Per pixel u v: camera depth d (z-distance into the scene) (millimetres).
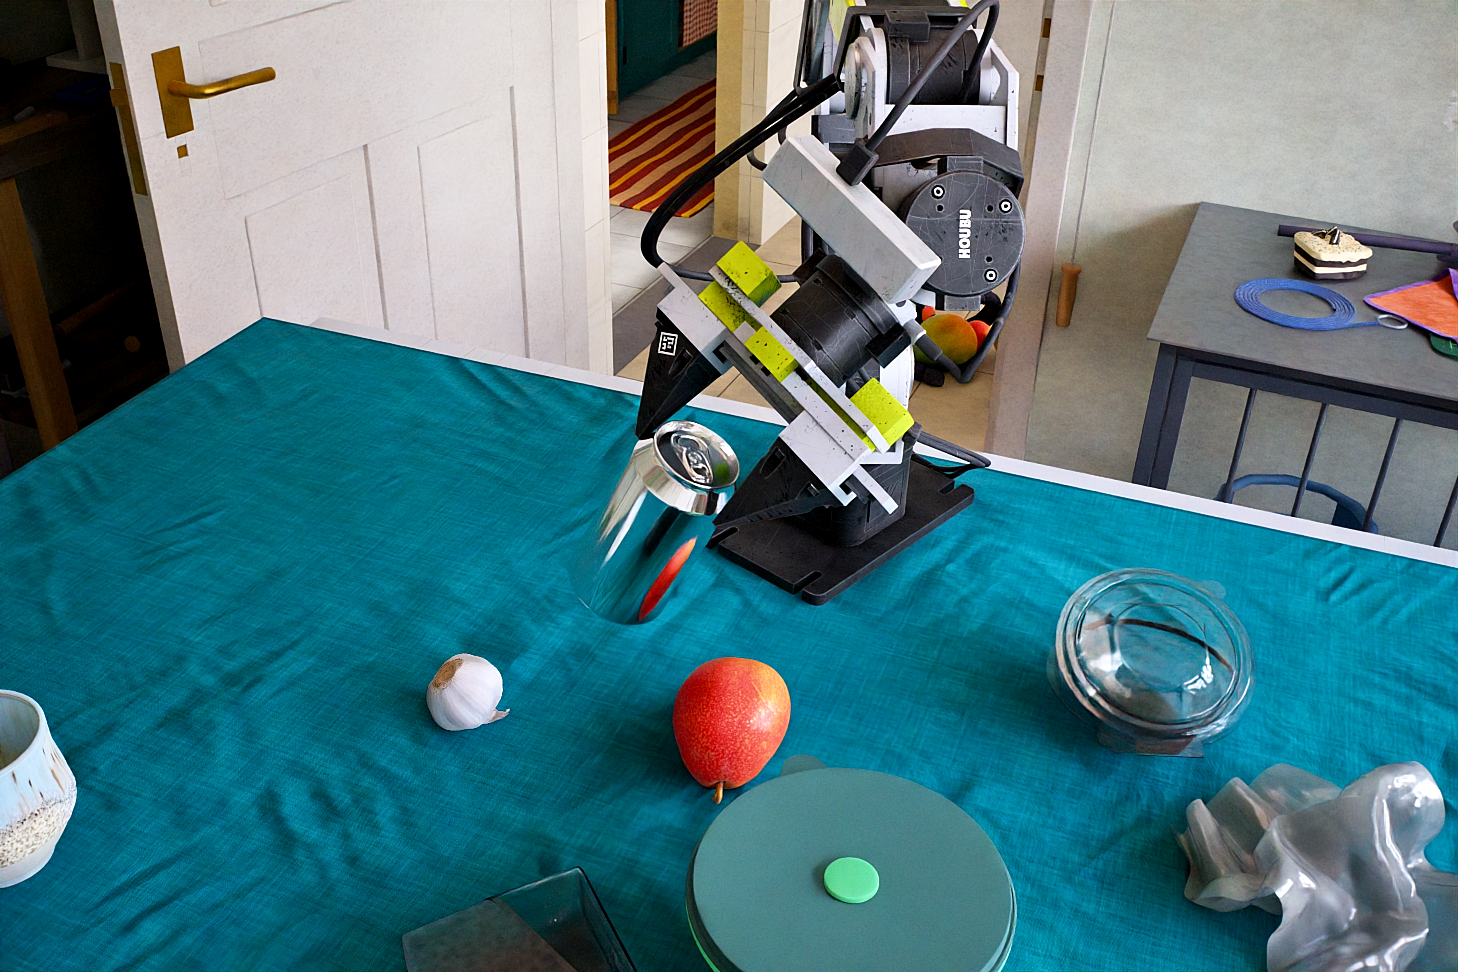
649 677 945
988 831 829
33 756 739
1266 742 901
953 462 1200
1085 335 2163
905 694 935
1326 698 940
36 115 2169
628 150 4588
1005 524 1118
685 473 771
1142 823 837
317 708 909
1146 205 2025
